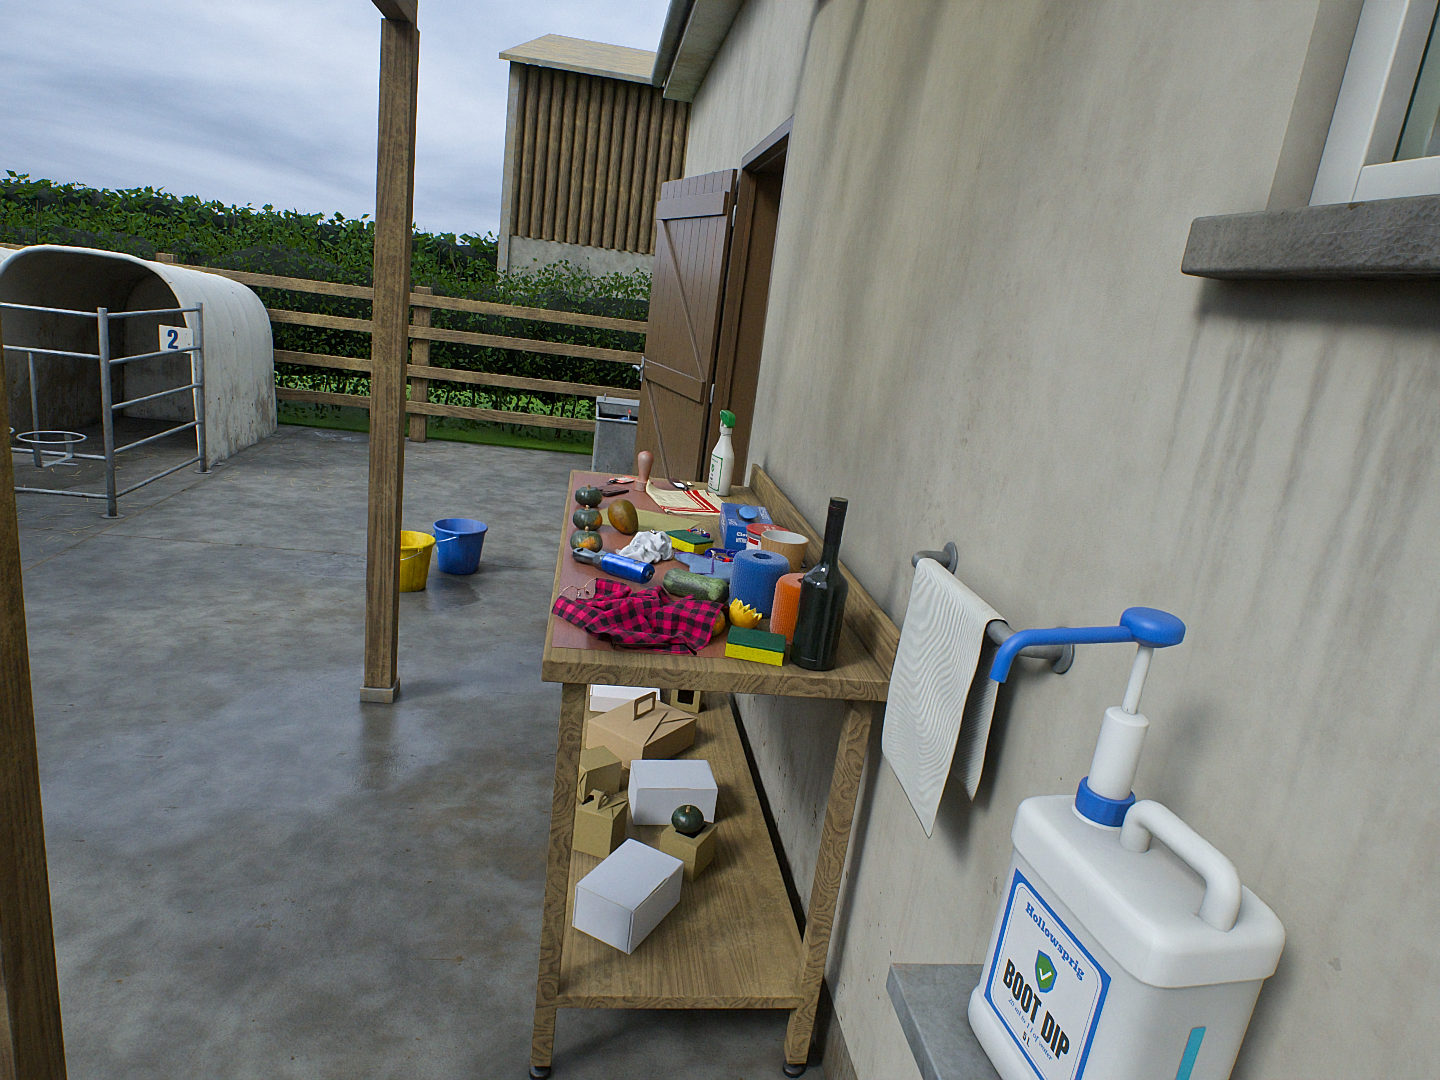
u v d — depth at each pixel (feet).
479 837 7.847
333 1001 5.930
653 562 6.571
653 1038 5.985
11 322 17.759
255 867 7.089
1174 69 3.108
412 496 18.594
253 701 9.606
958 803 4.288
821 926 5.511
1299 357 2.448
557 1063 5.695
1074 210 3.699
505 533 16.889
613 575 6.133
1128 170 3.336
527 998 6.175
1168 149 3.105
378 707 9.842
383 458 9.247
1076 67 3.779
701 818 6.664
